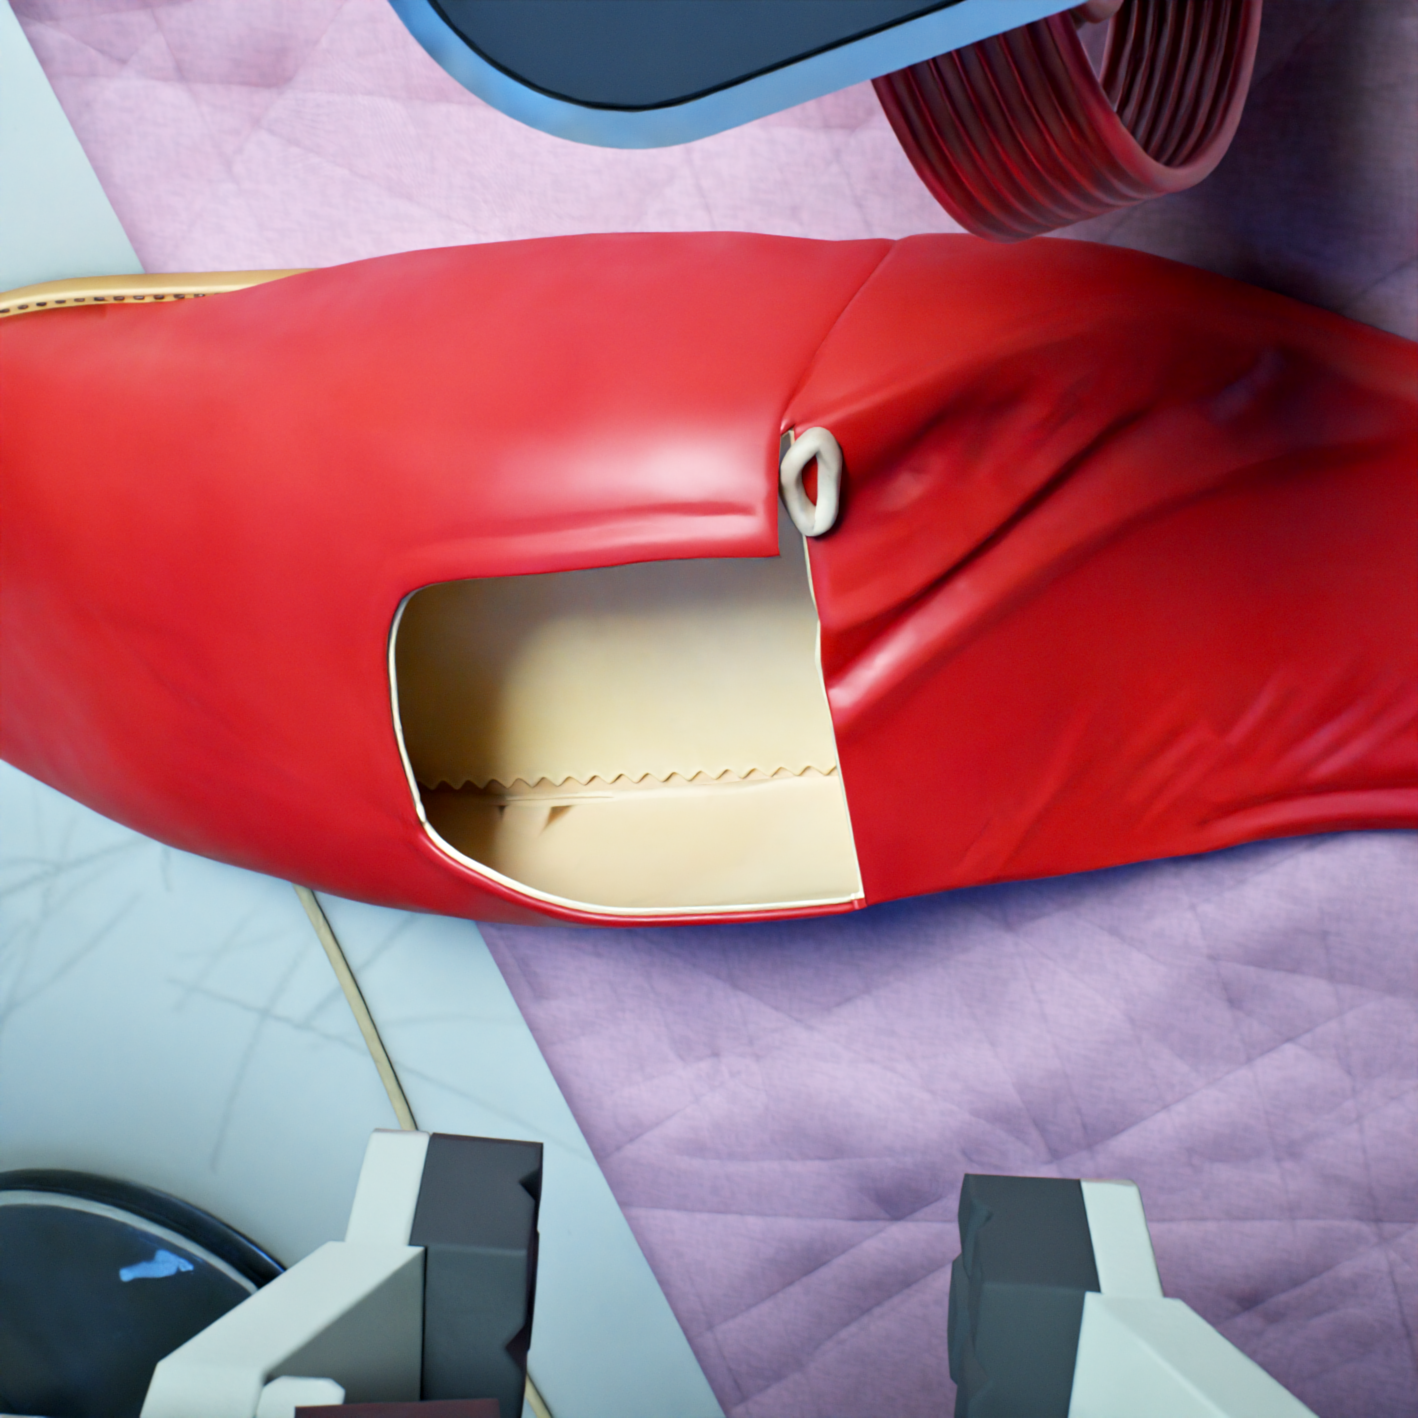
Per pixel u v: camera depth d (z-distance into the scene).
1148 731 0.329
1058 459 0.306
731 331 0.301
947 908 0.377
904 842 0.324
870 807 0.320
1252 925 0.363
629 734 0.367
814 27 0.140
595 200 0.332
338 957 0.416
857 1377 0.436
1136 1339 0.193
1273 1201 0.389
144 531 0.331
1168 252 0.314
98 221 0.356
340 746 0.329
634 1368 0.451
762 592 0.348
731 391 0.295
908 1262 0.418
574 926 0.335
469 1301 0.199
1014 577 0.311
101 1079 0.451
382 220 0.343
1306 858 0.354
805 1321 0.432
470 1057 0.422
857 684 0.312
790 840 0.352
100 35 0.340
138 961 0.432
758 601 0.349
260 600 0.322
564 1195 0.433
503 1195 0.204
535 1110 0.424
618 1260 0.438
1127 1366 0.194
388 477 0.307
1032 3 0.136
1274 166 0.304
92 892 0.427
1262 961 0.366
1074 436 0.306
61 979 0.440
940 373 0.296
